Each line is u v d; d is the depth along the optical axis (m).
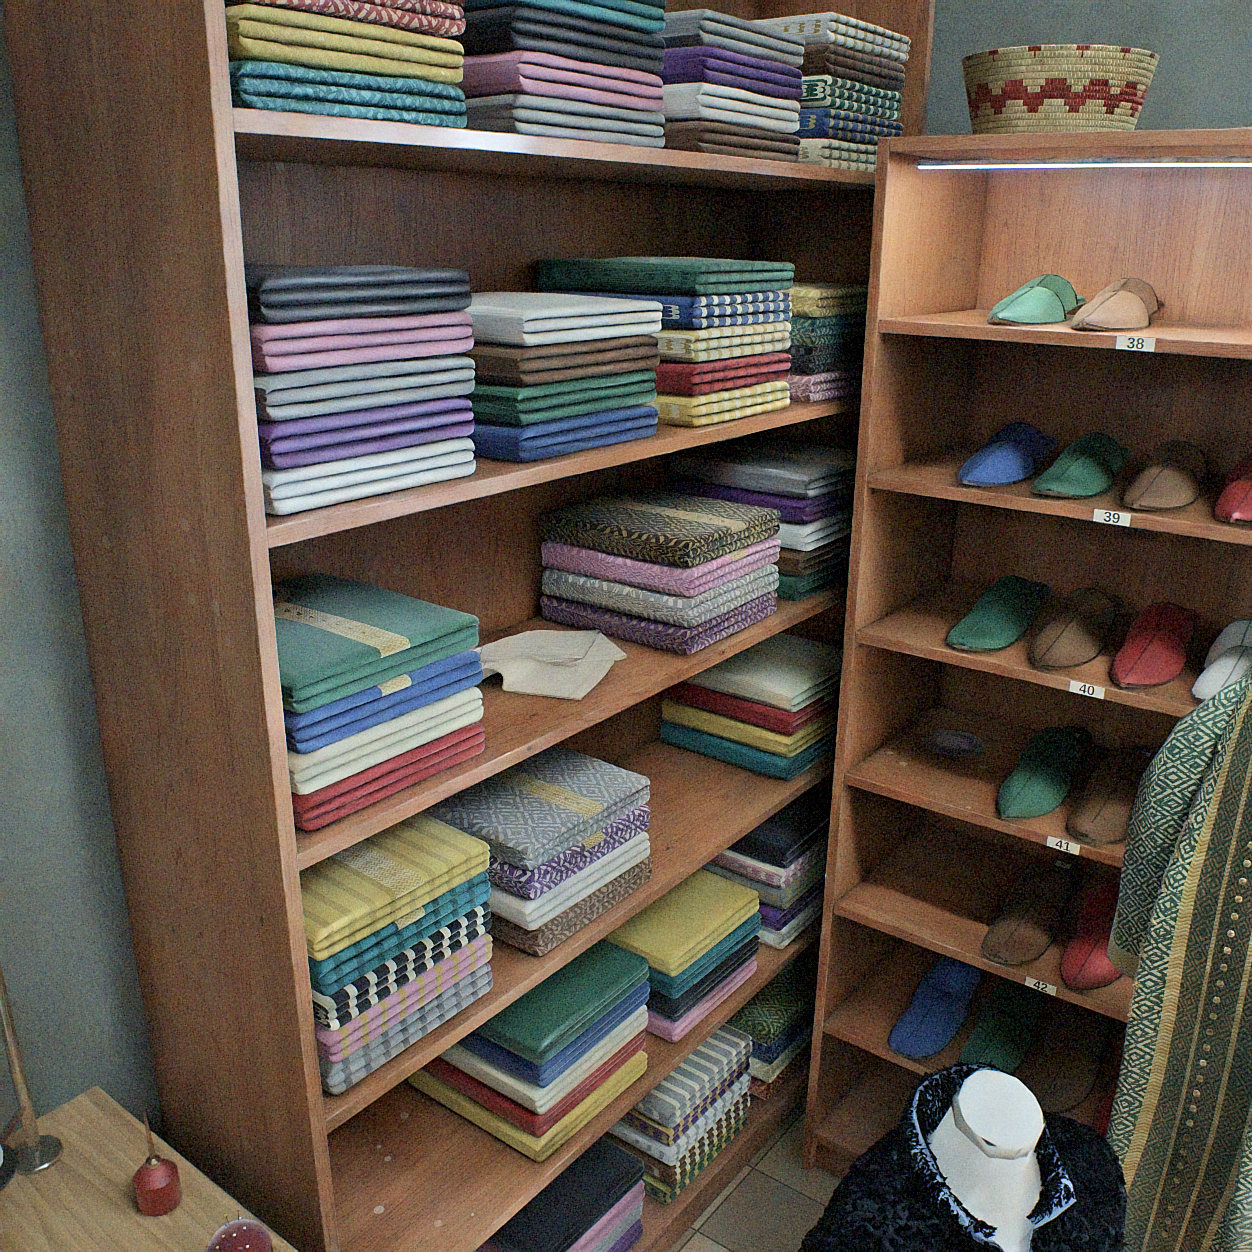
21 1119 1.270
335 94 1.045
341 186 1.433
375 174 1.470
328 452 1.121
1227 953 1.255
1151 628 1.771
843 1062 2.298
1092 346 1.572
